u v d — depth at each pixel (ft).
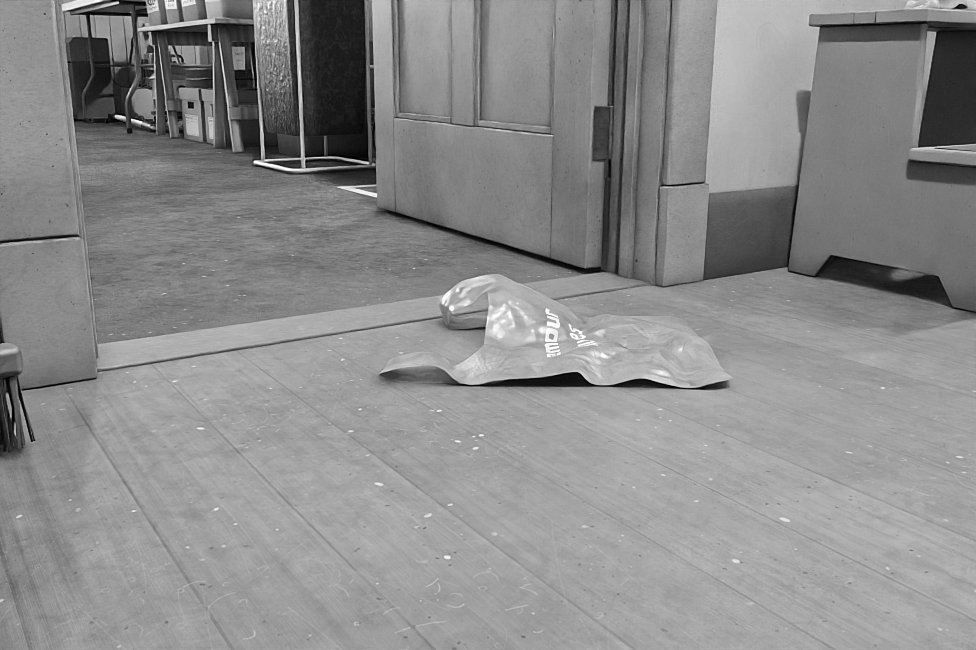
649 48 5.025
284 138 12.903
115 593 2.160
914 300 4.952
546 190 5.753
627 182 5.260
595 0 5.129
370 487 2.713
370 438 3.071
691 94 5.023
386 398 3.443
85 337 3.578
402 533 2.446
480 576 2.241
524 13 5.776
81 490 2.683
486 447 3.003
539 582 2.216
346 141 12.525
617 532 2.457
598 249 5.534
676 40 4.888
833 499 2.653
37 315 3.468
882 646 1.977
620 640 1.993
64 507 2.580
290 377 3.670
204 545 2.379
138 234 6.769
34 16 3.262
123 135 16.413
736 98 5.299
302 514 2.547
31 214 3.396
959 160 4.620
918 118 4.846
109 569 2.263
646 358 3.678
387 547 2.374
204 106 14.799
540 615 2.083
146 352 3.936
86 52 20.403
